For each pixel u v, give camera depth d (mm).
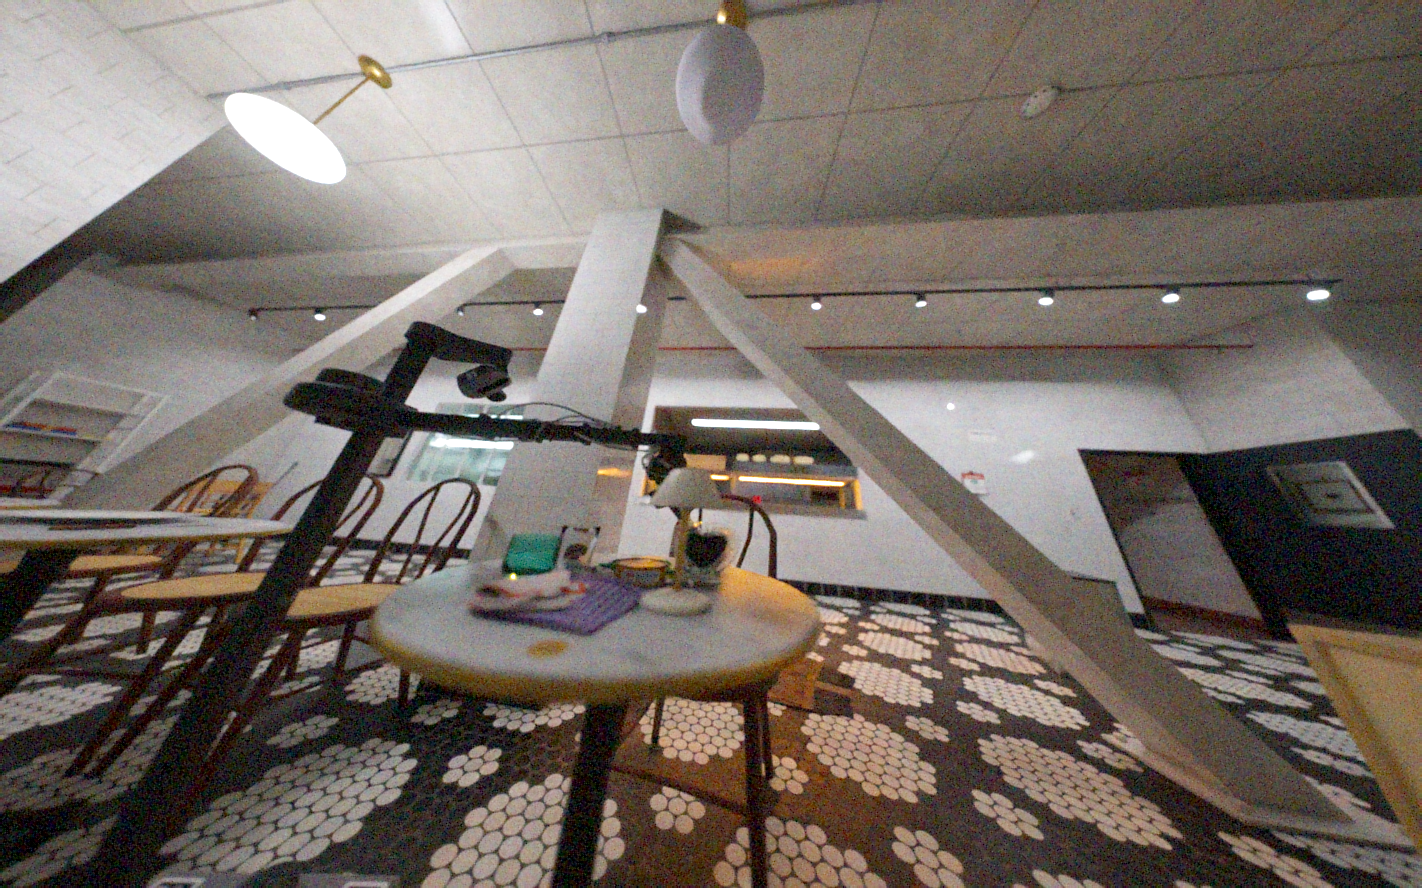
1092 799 817
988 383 3462
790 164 1787
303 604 882
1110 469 3696
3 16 1210
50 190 1312
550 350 1667
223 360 3633
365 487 3805
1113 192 1816
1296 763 1012
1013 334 3177
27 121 1262
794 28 1290
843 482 3238
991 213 1956
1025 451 3117
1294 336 2531
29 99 1263
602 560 667
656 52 1385
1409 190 1676
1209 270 2285
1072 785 859
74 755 742
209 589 948
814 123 1595
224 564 2479
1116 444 3049
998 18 1229
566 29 1335
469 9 1299
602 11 1280
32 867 530
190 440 1798
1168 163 1659
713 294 1811
